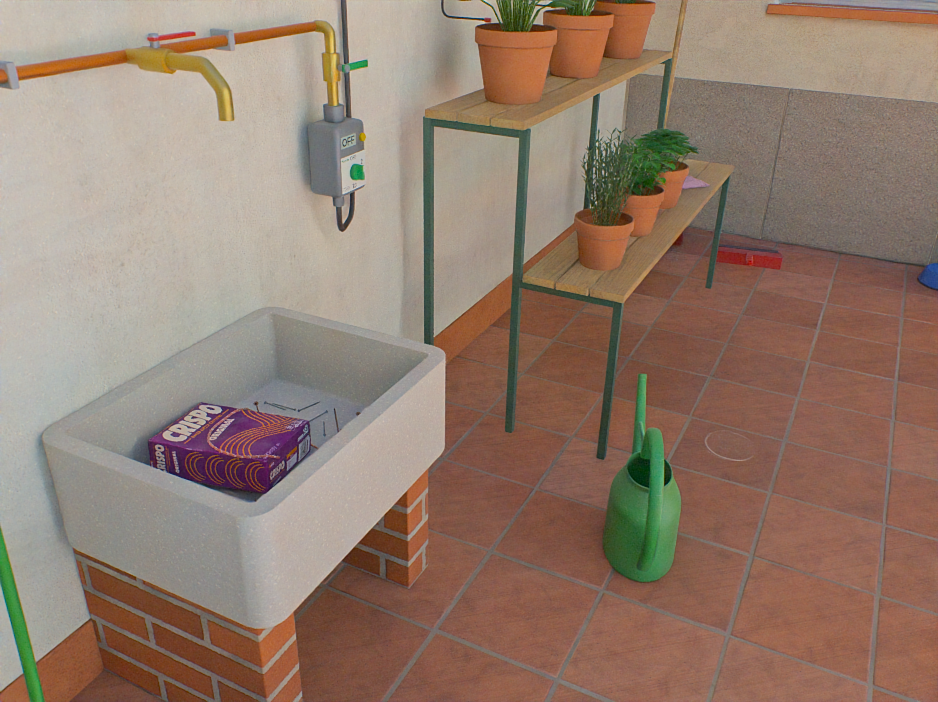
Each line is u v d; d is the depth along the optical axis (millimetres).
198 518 1101
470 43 2169
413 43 1919
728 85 3320
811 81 3187
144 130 1278
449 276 2374
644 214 2141
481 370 2452
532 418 2222
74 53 1141
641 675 1473
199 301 1473
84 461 1171
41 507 1264
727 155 3432
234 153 1468
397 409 1333
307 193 1685
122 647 1391
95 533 1239
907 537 1823
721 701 1428
